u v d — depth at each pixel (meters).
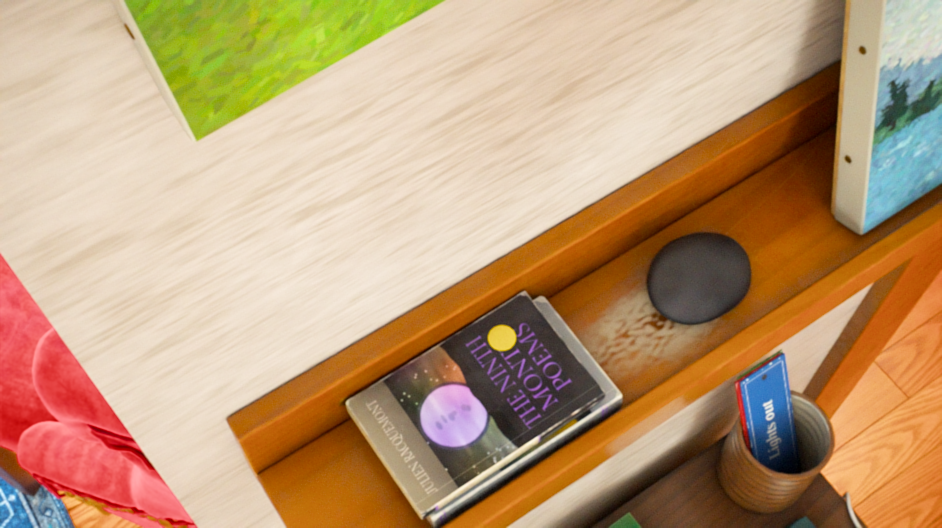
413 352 0.503
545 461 0.493
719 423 1.117
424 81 0.375
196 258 0.375
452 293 0.504
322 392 0.480
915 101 0.519
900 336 1.812
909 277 1.023
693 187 0.552
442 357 0.506
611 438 0.499
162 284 0.374
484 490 0.489
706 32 0.467
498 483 0.492
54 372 0.796
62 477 1.149
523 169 0.464
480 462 0.481
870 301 1.059
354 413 0.491
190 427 0.463
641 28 0.433
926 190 0.570
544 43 0.401
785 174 0.586
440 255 0.478
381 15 0.300
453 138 0.413
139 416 0.432
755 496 0.994
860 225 0.556
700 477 1.043
